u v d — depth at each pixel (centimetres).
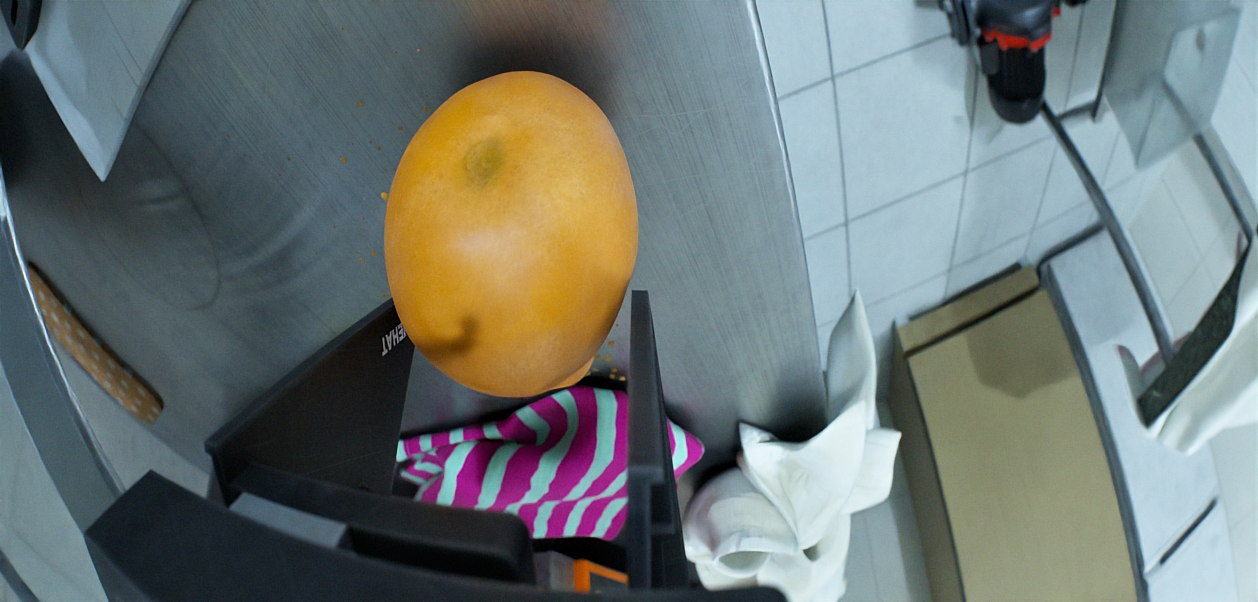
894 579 187.2
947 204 133.0
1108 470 105.0
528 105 9.8
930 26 91.2
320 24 10.2
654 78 13.2
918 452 169.1
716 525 29.6
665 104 13.8
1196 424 40.7
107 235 12.1
